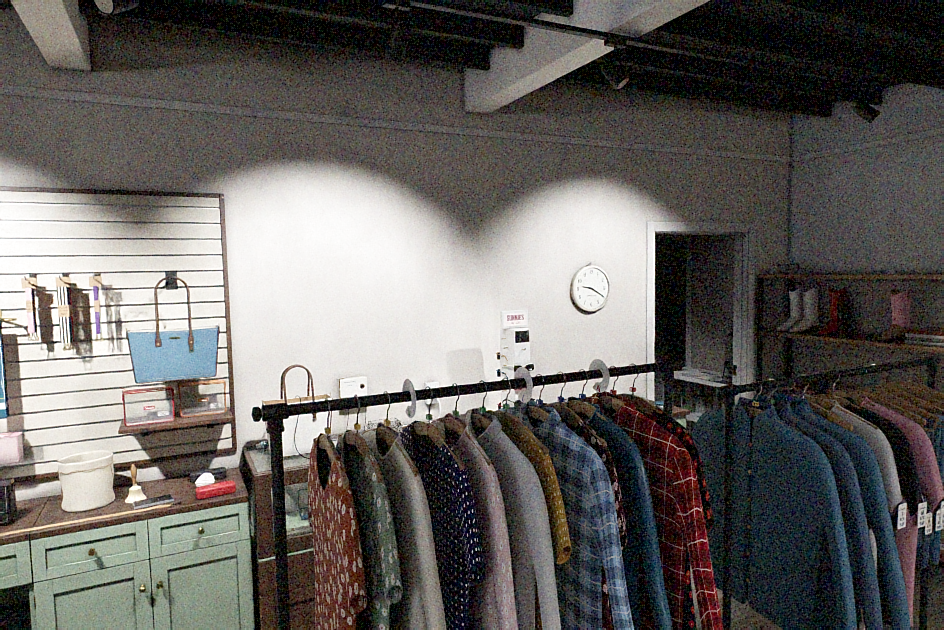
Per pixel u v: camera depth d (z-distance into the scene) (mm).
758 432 1910
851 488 1732
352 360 3320
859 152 4290
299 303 3177
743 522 1979
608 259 4044
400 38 1955
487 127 3594
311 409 1304
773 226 4725
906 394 2175
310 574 2785
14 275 2637
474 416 1535
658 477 1507
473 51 3178
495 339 3704
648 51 3242
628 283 4131
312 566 2787
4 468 2663
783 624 1862
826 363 4574
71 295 2721
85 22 2614
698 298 5670
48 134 2664
